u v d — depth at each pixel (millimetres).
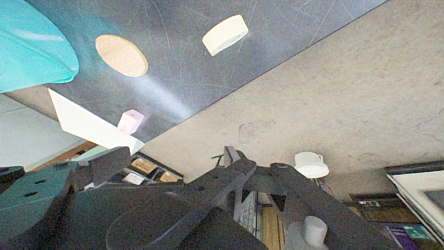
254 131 1539
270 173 73
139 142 754
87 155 1814
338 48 872
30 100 1967
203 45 207
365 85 992
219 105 1376
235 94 1252
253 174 73
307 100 1159
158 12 188
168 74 253
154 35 210
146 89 288
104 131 660
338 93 1069
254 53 201
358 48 853
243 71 223
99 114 385
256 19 173
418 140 1223
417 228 1531
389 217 1880
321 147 1514
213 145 1882
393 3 700
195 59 224
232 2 166
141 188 51
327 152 1551
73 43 246
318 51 903
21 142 1856
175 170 2736
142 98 309
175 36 205
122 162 104
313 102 1161
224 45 187
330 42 859
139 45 225
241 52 203
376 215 1965
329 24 164
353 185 1912
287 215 55
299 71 1011
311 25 167
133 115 332
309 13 160
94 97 338
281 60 201
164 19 193
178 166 2577
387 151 1377
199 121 1597
